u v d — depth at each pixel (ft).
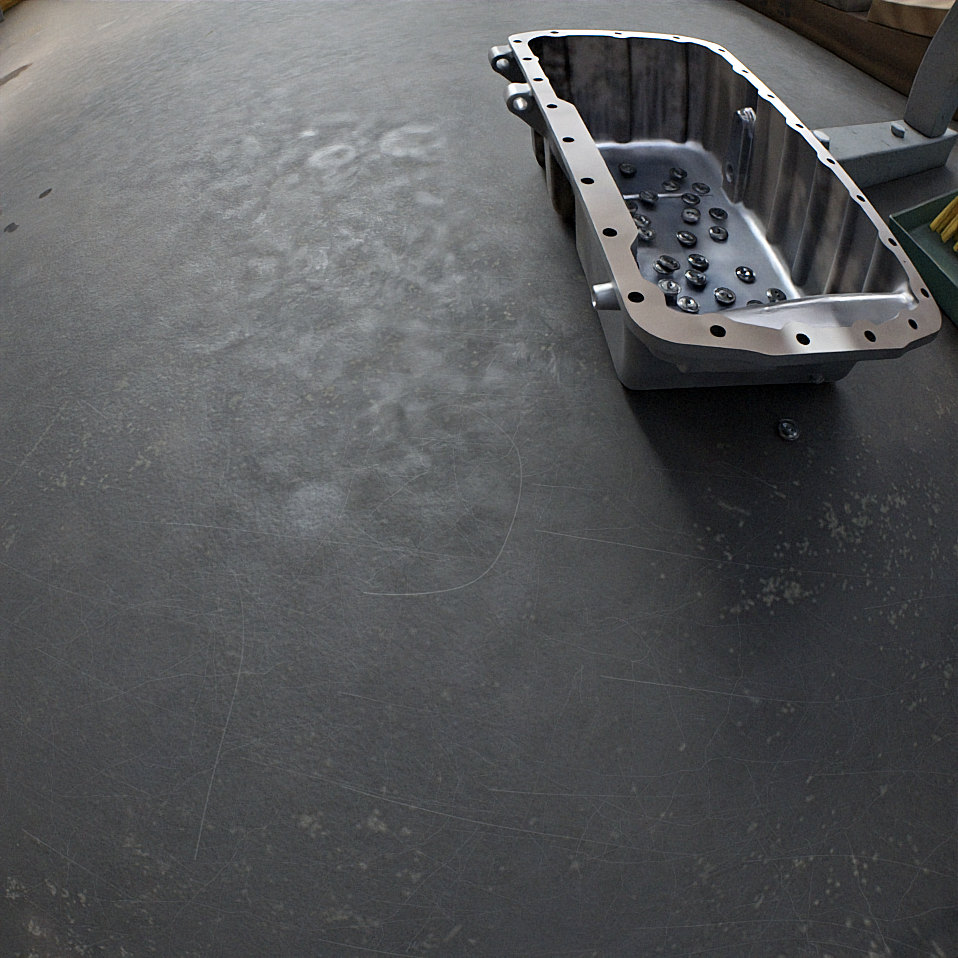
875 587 1.071
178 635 1.267
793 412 1.357
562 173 1.736
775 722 0.978
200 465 1.514
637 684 1.082
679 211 1.801
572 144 1.338
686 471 1.318
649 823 0.928
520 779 1.020
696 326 0.980
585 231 1.554
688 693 1.052
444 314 1.688
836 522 1.179
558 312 1.637
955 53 1.599
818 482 1.242
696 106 1.899
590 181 1.258
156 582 1.346
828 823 0.809
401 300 1.742
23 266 2.205
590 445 1.392
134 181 2.420
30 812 1.050
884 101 2.390
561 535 1.280
